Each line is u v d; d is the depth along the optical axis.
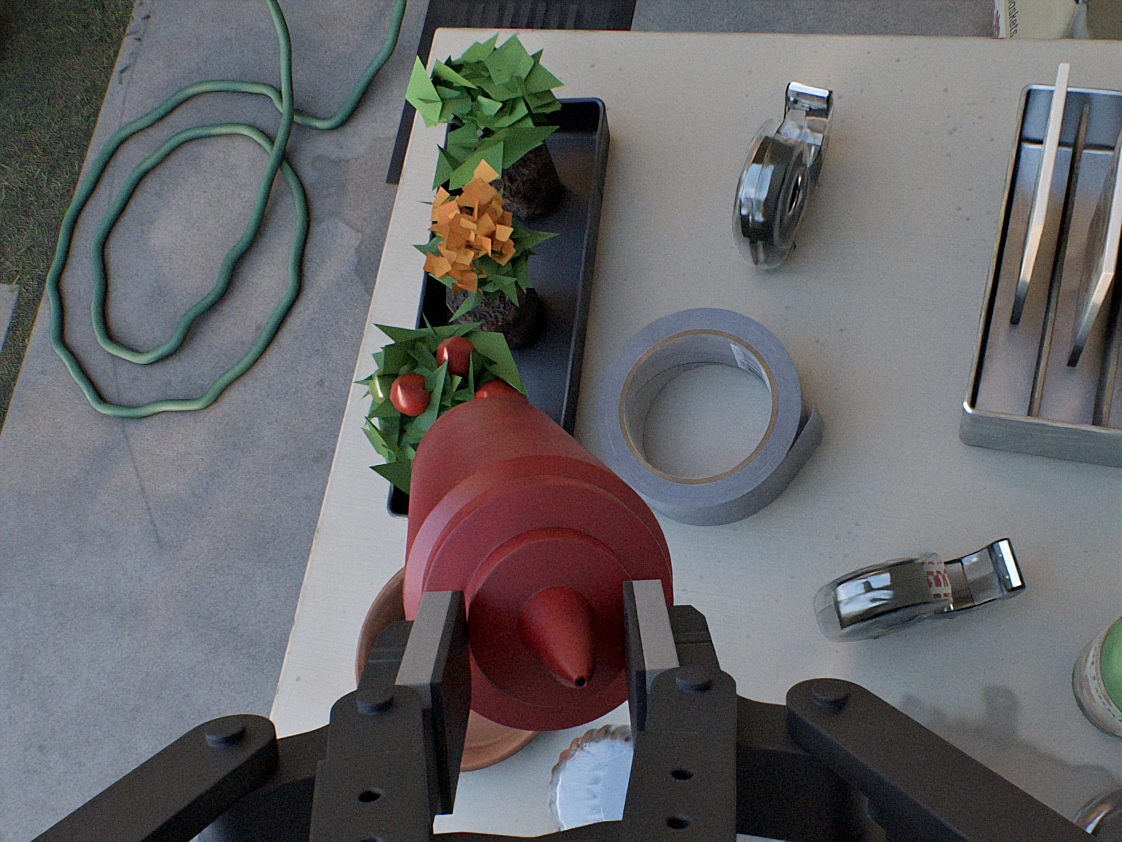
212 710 1.526
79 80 1.863
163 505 1.623
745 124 0.661
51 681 1.592
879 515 0.587
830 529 0.591
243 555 1.574
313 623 0.643
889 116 0.642
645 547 0.208
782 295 0.629
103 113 1.832
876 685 0.566
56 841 0.122
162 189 1.765
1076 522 0.564
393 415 0.549
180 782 0.133
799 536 0.593
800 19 1.589
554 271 0.661
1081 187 0.602
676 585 0.602
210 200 1.739
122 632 1.586
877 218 0.628
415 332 0.565
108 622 1.595
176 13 1.850
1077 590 0.556
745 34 0.676
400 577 0.612
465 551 0.201
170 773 0.135
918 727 0.142
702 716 0.145
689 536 0.607
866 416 0.601
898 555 0.579
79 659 1.591
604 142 0.656
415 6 1.744
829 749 0.140
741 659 0.584
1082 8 1.161
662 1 1.647
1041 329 0.588
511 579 0.194
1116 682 0.445
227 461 1.617
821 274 0.627
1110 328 0.563
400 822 0.116
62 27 1.902
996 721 0.549
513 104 0.587
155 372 1.683
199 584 1.578
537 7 1.691
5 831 1.550
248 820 0.141
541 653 0.180
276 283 1.674
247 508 1.591
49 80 1.878
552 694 0.199
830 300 0.622
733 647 0.587
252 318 1.668
